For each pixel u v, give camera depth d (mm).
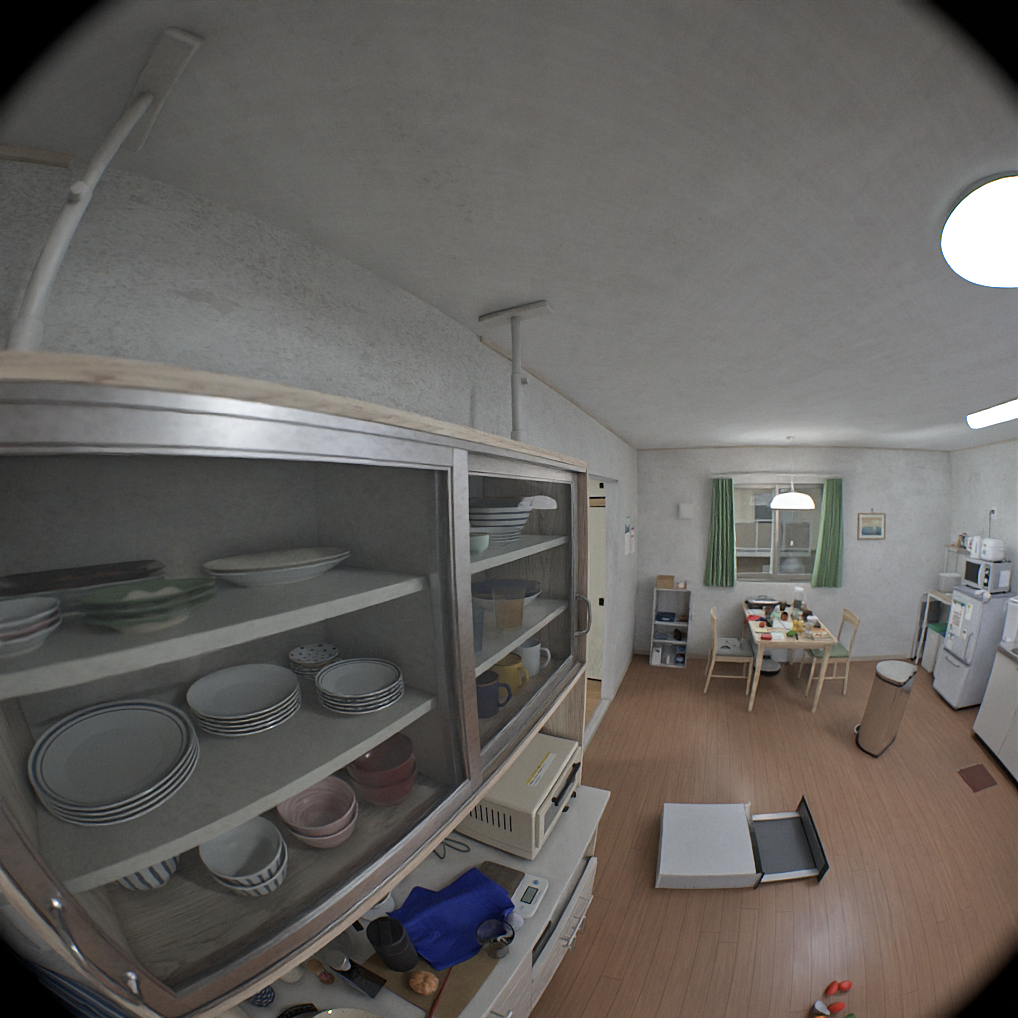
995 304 303
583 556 1019
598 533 3505
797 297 720
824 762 1687
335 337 663
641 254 680
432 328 942
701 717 2669
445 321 991
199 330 408
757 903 871
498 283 833
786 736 2122
